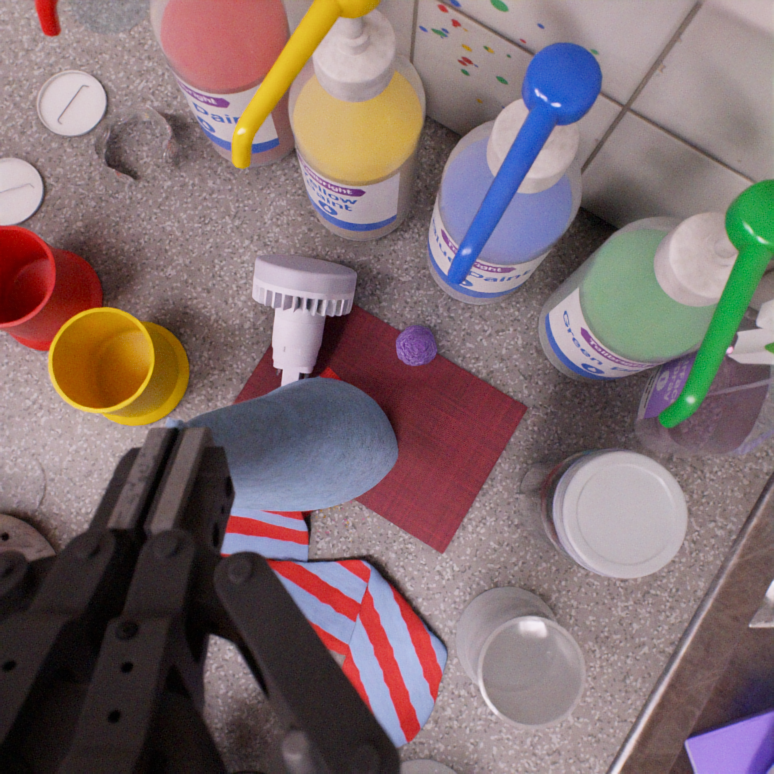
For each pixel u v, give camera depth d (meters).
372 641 0.501
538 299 0.540
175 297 0.541
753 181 0.404
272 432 0.247
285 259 0.498
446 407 0.527
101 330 0.507
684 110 0.384
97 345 0.522
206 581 0.150
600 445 0.526
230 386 0.532
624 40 0.363
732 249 0.317
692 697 0.501
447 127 0.557
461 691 0.504
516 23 0.399
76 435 0.528
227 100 0.447
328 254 0.545
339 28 0.343
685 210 0.470
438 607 0.512
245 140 0.300
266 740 0.501
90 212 0.550
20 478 0.524
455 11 0.420
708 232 0.338
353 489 0.449
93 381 0.526
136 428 0.529
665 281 0.351
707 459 0.524
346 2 0.299
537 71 0.291
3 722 0.117
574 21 0.371
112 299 0.541
